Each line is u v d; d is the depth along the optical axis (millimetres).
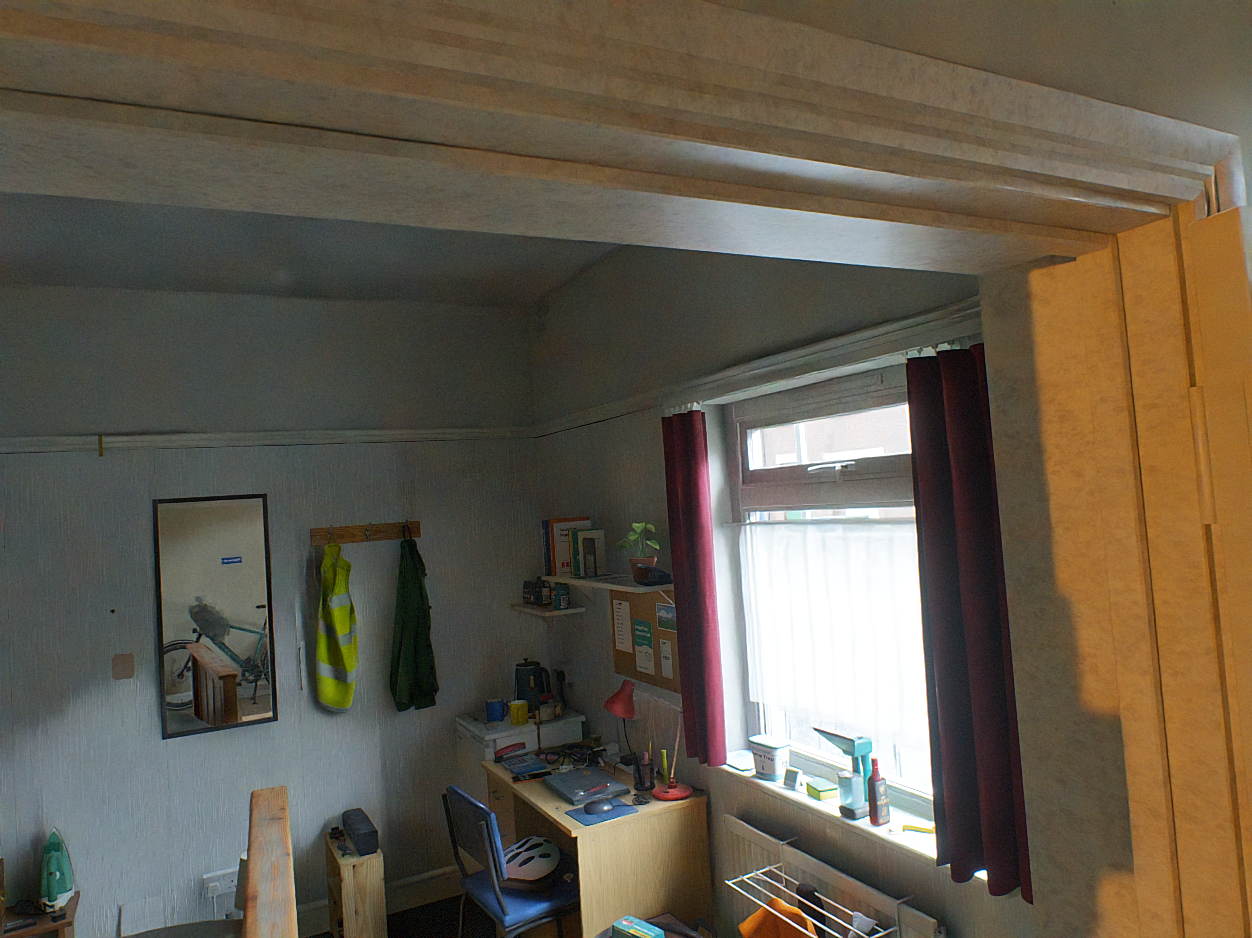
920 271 2150
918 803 2394
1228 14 705
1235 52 705
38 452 3461
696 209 517
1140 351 667
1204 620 632
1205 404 623
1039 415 747
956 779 1934
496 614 4293
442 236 3262
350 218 526
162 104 368
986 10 563
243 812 3702
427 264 3617
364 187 478
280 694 3807
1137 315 668
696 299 3063
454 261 3600
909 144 502
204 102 369
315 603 3904
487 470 4329
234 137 382
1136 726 668
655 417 3352
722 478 3146
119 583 3556
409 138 419
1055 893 749
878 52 483
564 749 3587
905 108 498
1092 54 613
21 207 2681
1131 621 669
